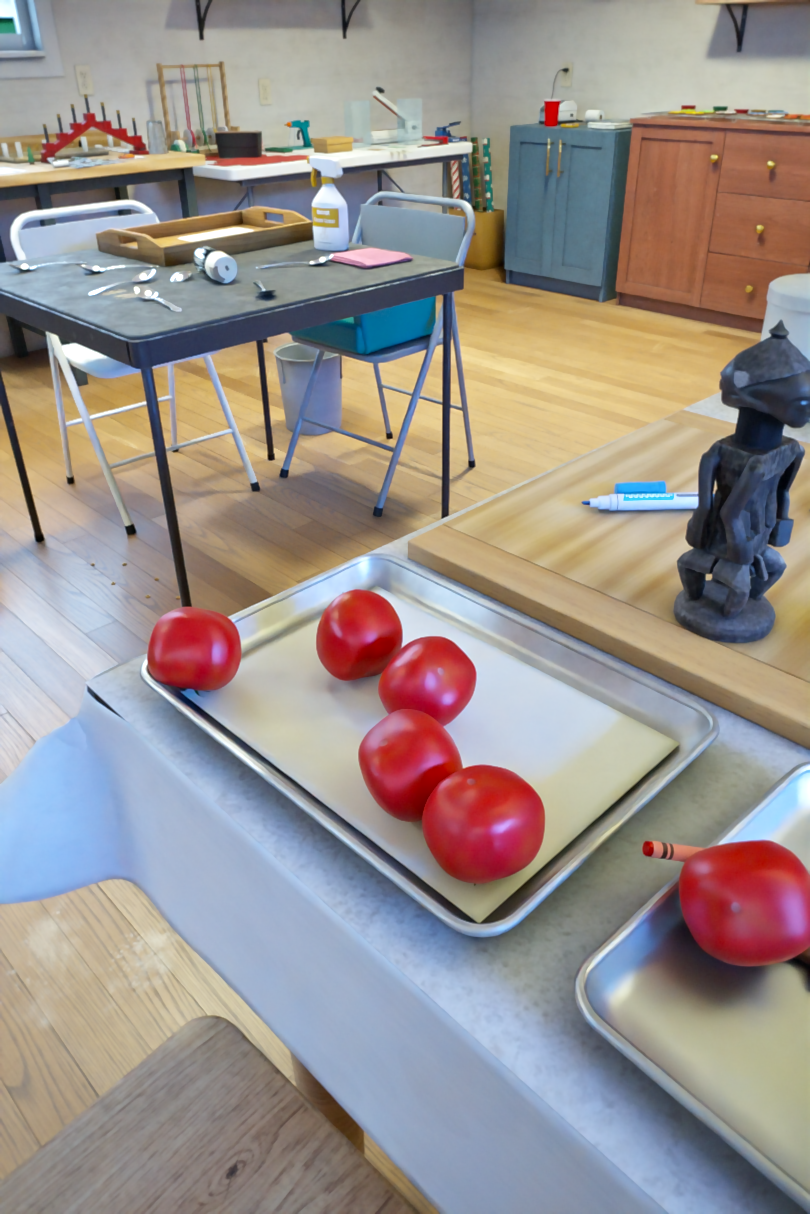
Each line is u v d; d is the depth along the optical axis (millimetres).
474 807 449
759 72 4096
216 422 3239
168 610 2155
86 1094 1153
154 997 1272
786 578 719
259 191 4561
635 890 478
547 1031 410
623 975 428
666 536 783
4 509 2648
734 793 539
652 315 4427
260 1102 688
